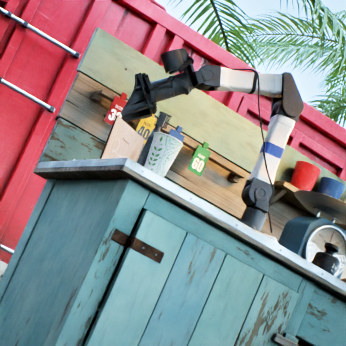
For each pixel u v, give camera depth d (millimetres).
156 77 3080
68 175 2758
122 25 5589
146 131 2996
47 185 2916
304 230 2900
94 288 2414
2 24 5161
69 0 5349
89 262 2423
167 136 2484
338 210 2911
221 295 2526
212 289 2515
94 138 3005
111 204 2465
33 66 5280
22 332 2596
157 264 2453
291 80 2747
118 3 5576
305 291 2651
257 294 2567
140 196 2455
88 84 2993
